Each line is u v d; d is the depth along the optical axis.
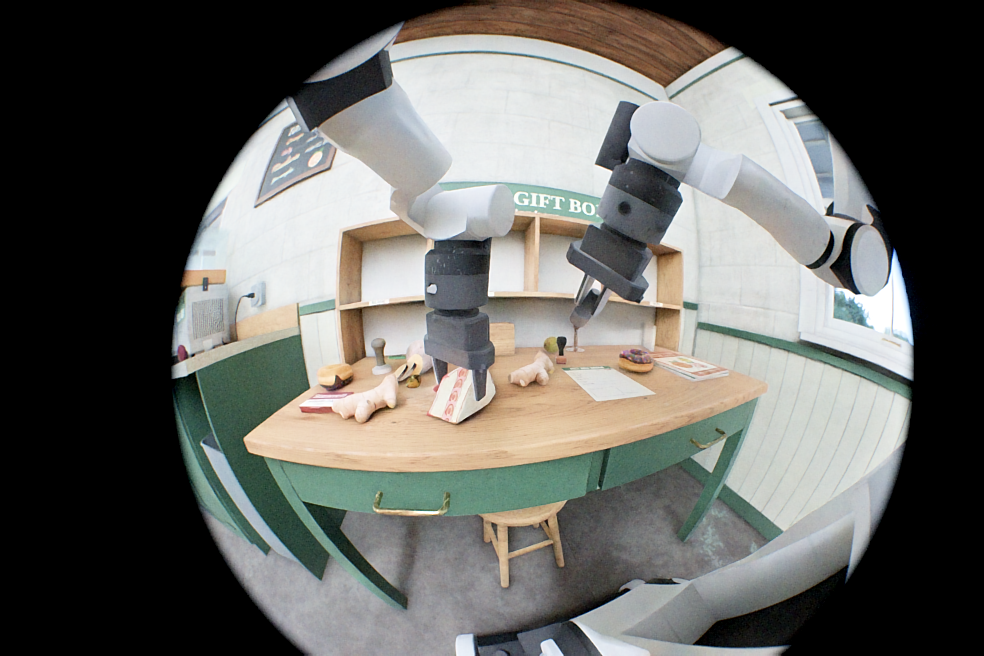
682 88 0.464
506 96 0.504
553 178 0.705
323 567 0.354
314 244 0.495
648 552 0.672
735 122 0.361
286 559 0.259
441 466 0.240
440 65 0.309
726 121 0.404
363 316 0.652
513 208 0.236
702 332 1.051
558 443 0.275
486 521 0.696
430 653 0.233
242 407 0.234
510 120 0.565
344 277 0.497
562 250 0.796
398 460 0.223
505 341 0.715
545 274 0.806
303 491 0.201
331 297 0.591
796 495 0.425
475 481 0.281
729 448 0.555
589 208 0.750
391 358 0.658
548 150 0.656
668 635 0.069
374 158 0.092
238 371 0.227
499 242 0.728
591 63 0.452
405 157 0.107
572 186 0.733
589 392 0.430
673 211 0.177
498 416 0.333
